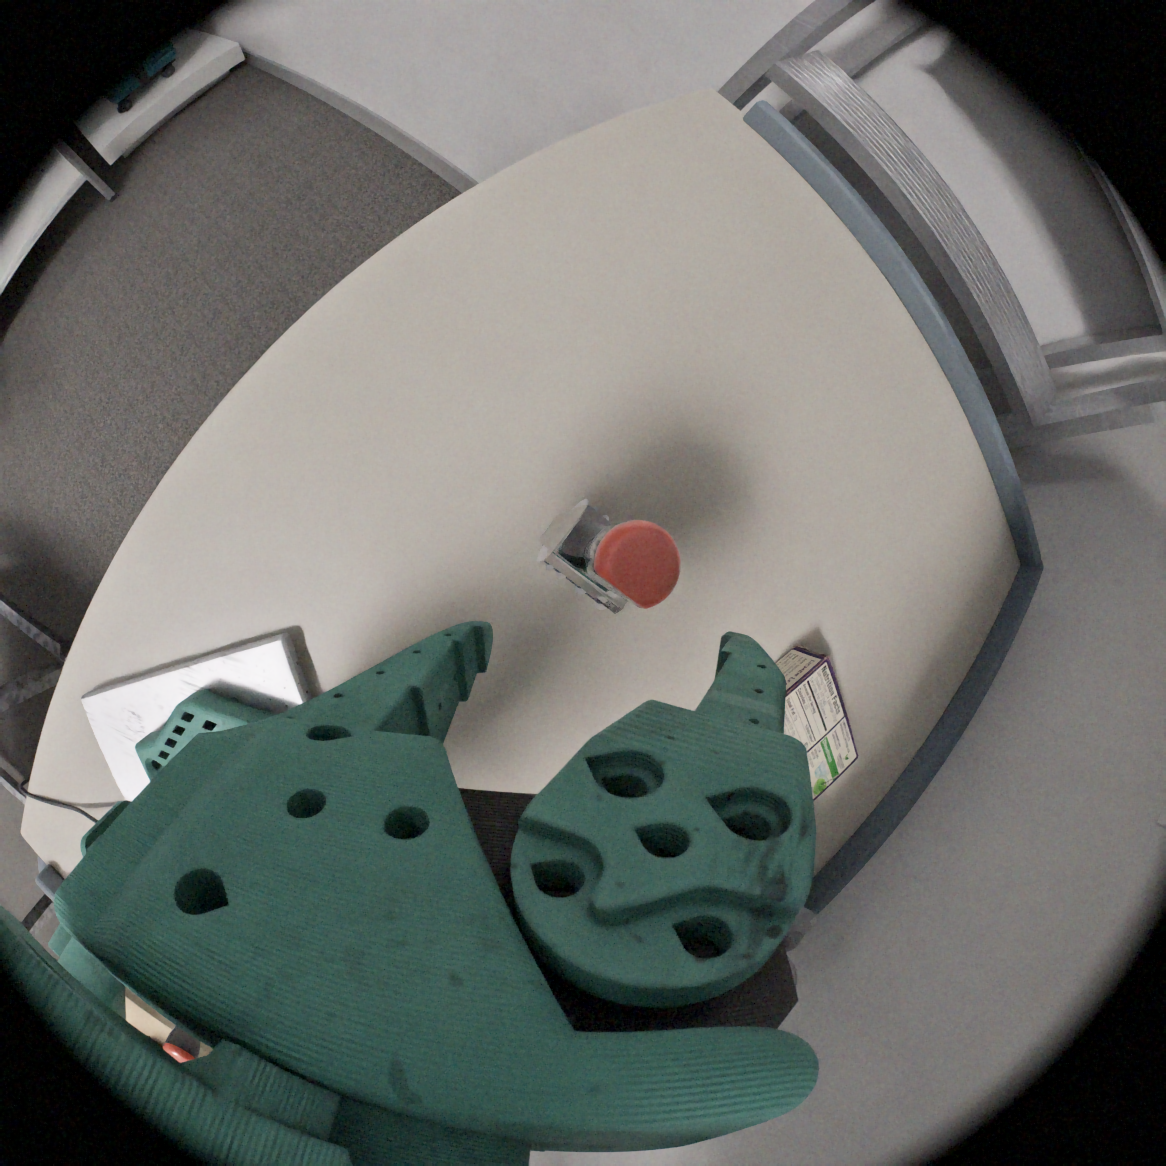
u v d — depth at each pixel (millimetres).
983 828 215
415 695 74
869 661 242
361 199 872
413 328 170
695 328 194
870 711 248
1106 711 172
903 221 343
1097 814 138
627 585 119
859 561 230
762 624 221
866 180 332
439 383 176
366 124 809
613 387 190
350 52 521
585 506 151
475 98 579
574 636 201
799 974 242
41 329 649
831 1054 169
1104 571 224
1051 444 347
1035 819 182
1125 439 235
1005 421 340
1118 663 178
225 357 868
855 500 225
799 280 202
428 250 165
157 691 155
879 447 225
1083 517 268
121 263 710
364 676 76
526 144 653
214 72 527
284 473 167
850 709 243
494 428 183
